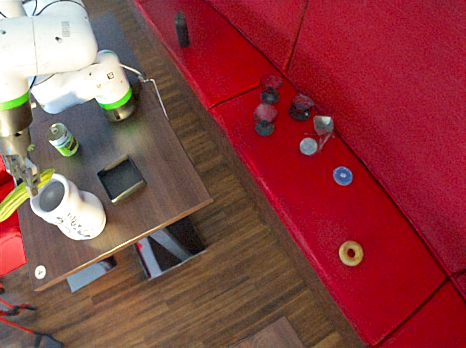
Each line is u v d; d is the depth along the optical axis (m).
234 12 1.710
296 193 1.194
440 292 0.964
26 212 0.806
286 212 1.159
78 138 0.947
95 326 1.521
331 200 1.175
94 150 0.920
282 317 0.667
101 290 1.636
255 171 1.261
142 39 2.852
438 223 0.978
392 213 1.139
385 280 1.004
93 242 0.764
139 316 1.566
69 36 0.383
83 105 1.025
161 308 1.594
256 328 1.537
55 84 0.746
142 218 0.802
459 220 0.881
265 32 1.522
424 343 0.869
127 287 1.653
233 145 1.375
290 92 1.476
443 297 0.949
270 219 1.716
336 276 1.023
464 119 0.746
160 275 1.696
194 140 2.185
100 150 0.920
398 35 0.841
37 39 0.351
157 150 0.915
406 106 0.936
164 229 1.720
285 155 1.290
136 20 3.057
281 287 1.656
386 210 1.147
